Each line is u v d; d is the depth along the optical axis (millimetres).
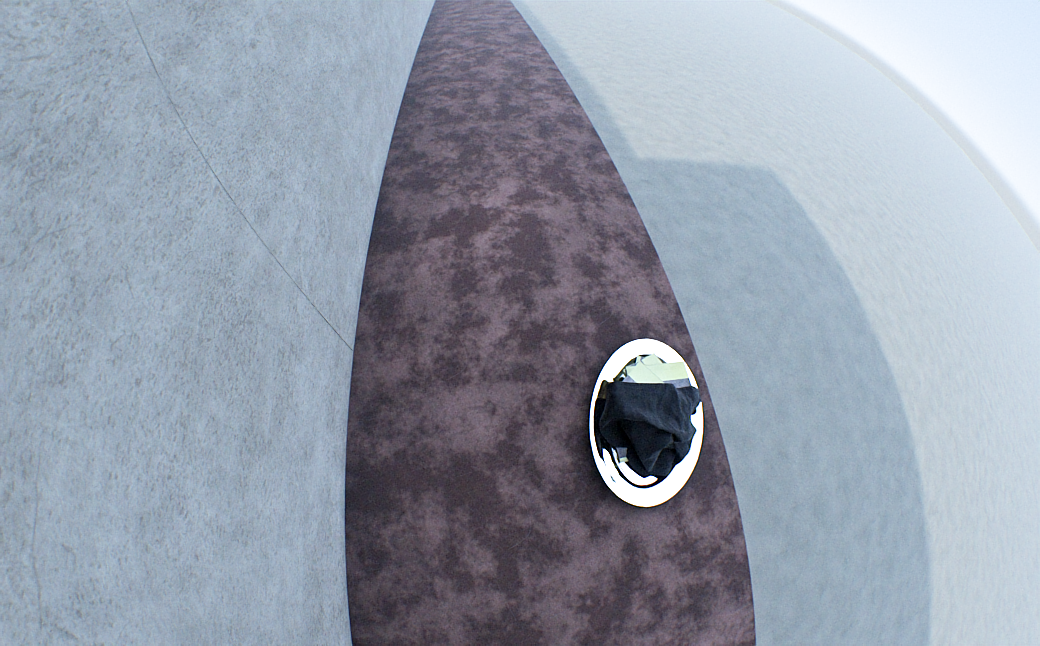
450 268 1081
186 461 319
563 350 938
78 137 138
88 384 188
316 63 688
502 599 650
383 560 690
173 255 328
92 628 87
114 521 181
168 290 321
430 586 664
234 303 460
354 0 866
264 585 396
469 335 966
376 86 1224
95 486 170
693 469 772
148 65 204
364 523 731
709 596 618
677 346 935
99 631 93
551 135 1452
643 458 728
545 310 999
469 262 1090
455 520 738
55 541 94
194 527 301
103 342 214
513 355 934
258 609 360
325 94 766
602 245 1117
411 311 1008
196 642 215
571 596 648
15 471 75
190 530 292
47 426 125
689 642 566
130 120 210
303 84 641
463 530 727
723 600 607
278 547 465
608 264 1078
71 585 90
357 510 745
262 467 479
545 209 1203
